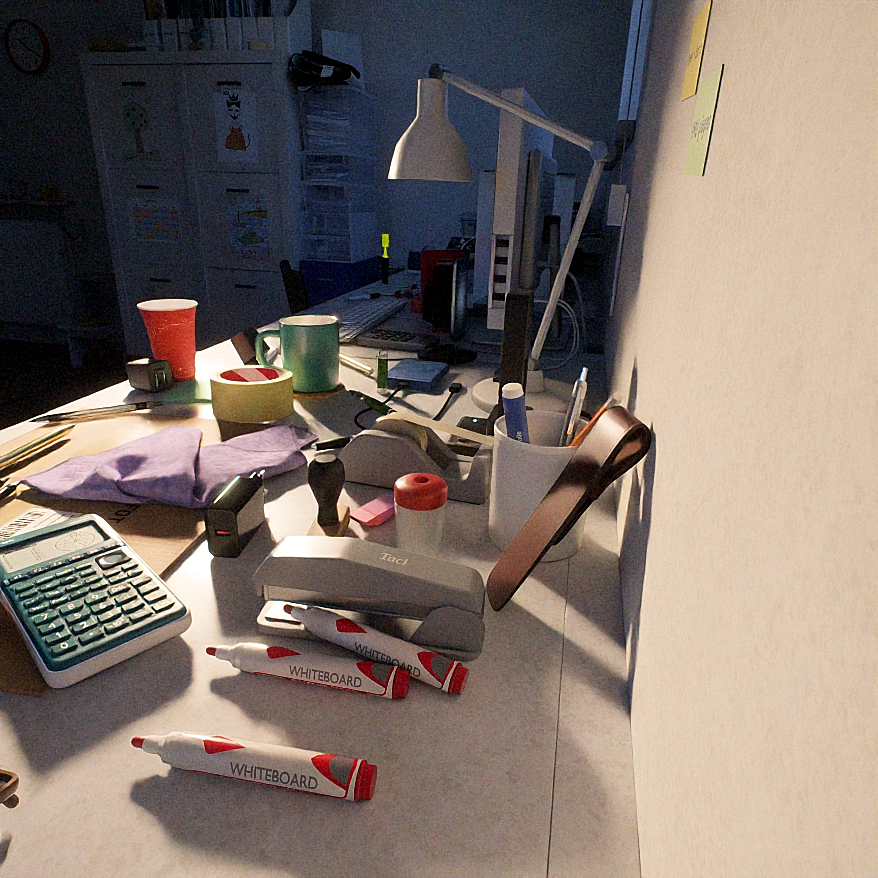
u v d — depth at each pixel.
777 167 0.188
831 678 0.115
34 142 3.577
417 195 3.184
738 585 0.178
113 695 0.347
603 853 0.273
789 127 0.181
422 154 0.818
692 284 0.311
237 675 0.365
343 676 0.348
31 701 0.342
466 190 3.119
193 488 0.549
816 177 0.154
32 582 0.405
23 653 0.369
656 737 0.268
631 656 0.368
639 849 0.276
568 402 0.808
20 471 0.596
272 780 0.290
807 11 0.177
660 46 0.694
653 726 0.277
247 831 0.277
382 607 0.385
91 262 3.775
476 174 3.081
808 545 0.133
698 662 0.212
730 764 0.167
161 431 0.695
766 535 0.160
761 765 0.144
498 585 0.436
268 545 0.497
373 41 2.974
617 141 1.057
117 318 3.876
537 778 0.307
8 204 3.765
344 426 0.748
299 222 2.968
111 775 0.301
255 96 2.729
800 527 0.138
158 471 0.544
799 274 0.158
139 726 0.328
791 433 0.150
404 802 0.293
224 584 0.447
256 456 0.618
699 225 0.311
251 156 2.827
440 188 3.145
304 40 2.835
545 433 0.527
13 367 3.526
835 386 0.129
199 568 0.464
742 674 0.165
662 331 0.401
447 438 0.674
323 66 2.655
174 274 3.137
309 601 0.393
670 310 0.377
